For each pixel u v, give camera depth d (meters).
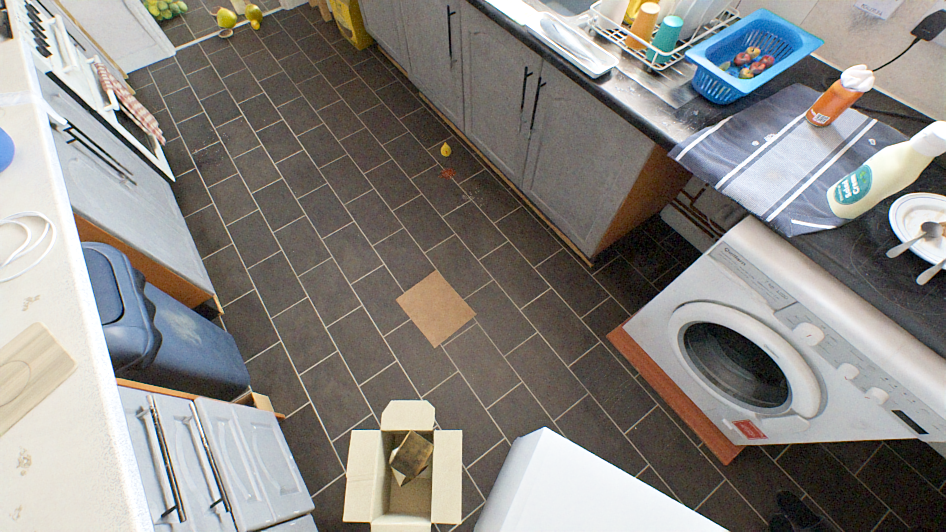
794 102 1.017
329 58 2.670
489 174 2.129
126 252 1.284
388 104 2.428
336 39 2.770
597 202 1.426
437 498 1.193
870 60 1.022
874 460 1.421
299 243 1.968
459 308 1.765
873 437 0.918
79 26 2.325
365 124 2.352
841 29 1.036
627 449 1.471
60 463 0.686
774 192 0.890
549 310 1.745
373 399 1.595
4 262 0.875
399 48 2.242
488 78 1.582
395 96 2.460
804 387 0.956
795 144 0.959
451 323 1.733
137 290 1.133
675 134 0.993
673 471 1.431
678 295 1.227
